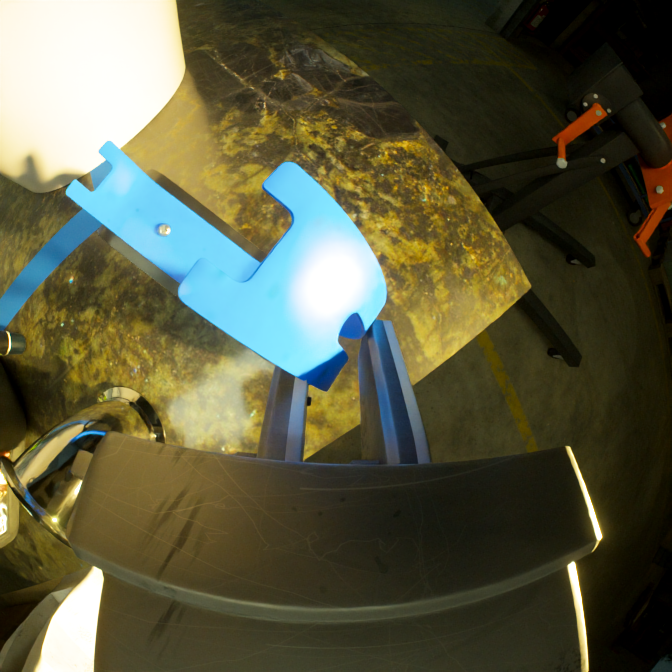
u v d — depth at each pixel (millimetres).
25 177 107
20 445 117
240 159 174
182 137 167
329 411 174
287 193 52
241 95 176
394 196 189
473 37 1244
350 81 192
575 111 1178
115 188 106
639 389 1250
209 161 170
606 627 1348
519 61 1314
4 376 119
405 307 185
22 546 113
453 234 194
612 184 1350
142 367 157
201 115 170
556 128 1261
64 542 62
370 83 195
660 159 247
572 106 1382
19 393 134
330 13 1049
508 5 971
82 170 144
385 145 191
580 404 1111
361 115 190
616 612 1369
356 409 177
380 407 68
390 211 188
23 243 139
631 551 1300
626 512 1231
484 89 1161
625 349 1219
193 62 170
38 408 138
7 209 133
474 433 997
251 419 167
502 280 199
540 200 659
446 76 1118
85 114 100
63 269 148
